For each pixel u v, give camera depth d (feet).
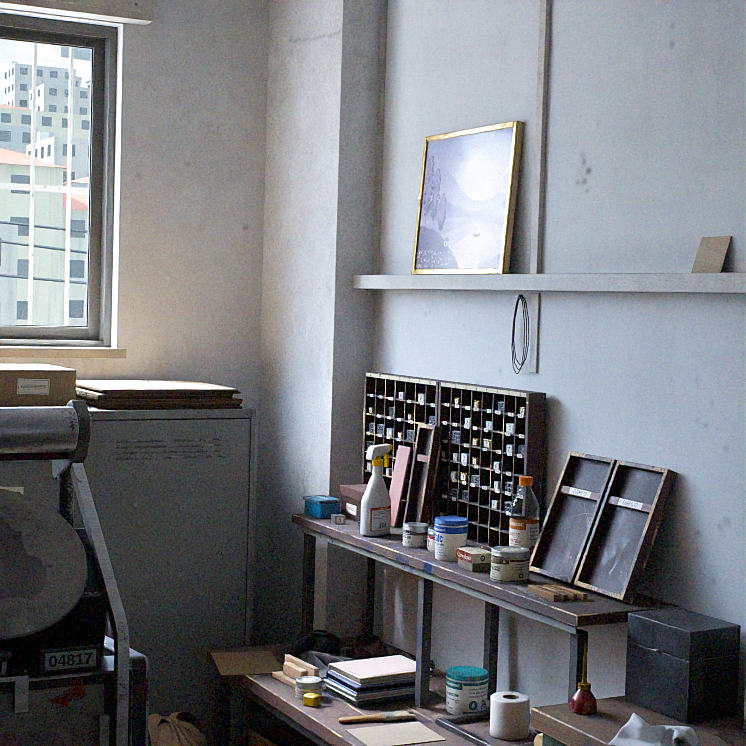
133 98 16.155
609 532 11.376
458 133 13.787
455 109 13.995
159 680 14.767
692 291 10.440
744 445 10.345
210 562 14.958
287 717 12.920
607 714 10.057
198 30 16.471
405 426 14.436
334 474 15.401
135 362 16.351
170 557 14.744
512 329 12.944
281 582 16.500
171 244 16.471
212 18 16.543
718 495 10.590
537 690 12.697
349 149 15.254
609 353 11.777
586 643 10.100
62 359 15.948
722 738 9.572
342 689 12.824
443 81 14.204
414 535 13.068
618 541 11.241
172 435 14.675
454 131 14.010
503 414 12.787
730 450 10.476
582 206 12.118
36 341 15.999
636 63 11.472
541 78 12.579
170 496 14.705
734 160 10.448
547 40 12.550
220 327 16.817
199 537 14.883
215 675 14.515
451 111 14.063
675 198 11.038
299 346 16.076
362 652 14.655
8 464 13.896
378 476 13.672
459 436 13.495
